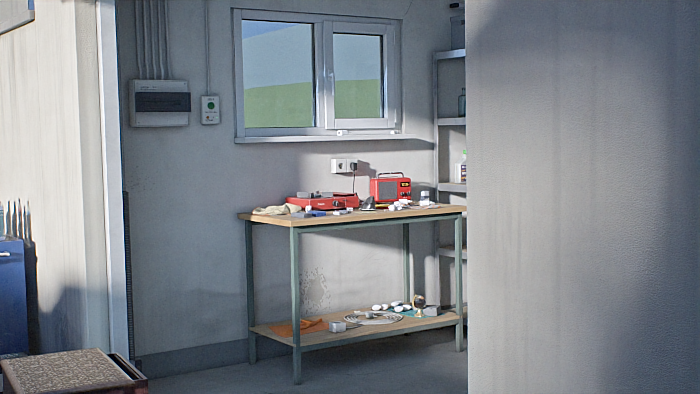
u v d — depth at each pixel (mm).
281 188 5088
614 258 1522
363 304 5462
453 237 5844
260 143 4995
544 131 1638
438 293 5735
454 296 5878
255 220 4750
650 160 1448
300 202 4922
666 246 1433
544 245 1656
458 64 5784
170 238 4722
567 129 1592
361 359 5040
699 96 1367
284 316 5147
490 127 1757
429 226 5723
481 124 1779
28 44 4591
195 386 4565
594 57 1531
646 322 1475
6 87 5039
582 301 1587
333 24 5228
